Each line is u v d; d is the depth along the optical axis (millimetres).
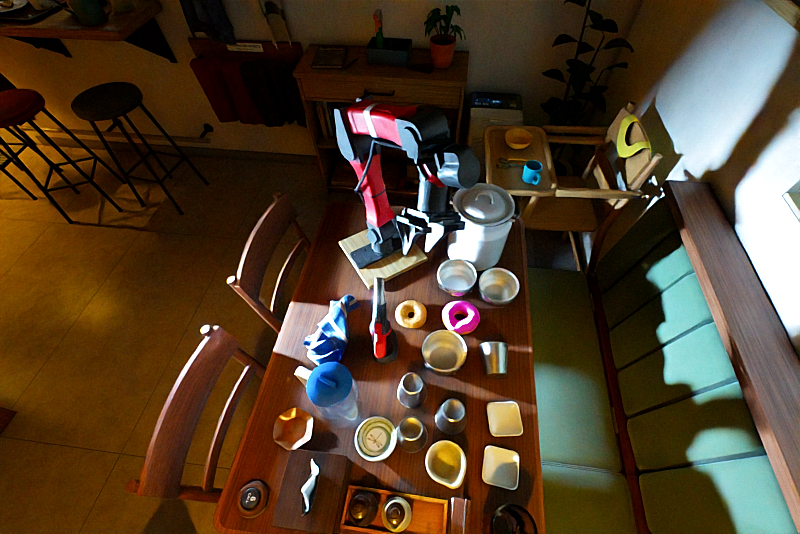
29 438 1536
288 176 2478
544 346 1270
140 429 1552
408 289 1073
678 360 928
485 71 1896
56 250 2124
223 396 1629
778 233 825
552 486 1027
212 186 2428
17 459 1490
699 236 936
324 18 1783
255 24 1844
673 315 971
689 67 1202
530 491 777
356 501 696
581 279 1432
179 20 1873
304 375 750
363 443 825
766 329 785
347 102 1822
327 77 1716
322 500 700
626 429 1121
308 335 991
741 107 967
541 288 1405
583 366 1226
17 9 1733
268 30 1860
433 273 1106
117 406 1608
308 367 939
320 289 1077
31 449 1511
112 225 2234
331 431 850
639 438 1019
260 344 1771
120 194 2392
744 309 813
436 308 1036
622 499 1008
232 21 1846
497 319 1014
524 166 1377
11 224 2247
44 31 1630
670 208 1028
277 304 1233
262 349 1756
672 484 880
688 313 925
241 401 1615
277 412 876
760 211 878
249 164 2555
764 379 723
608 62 1791
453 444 758
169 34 1937
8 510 1389
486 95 1920
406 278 1096
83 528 1354
